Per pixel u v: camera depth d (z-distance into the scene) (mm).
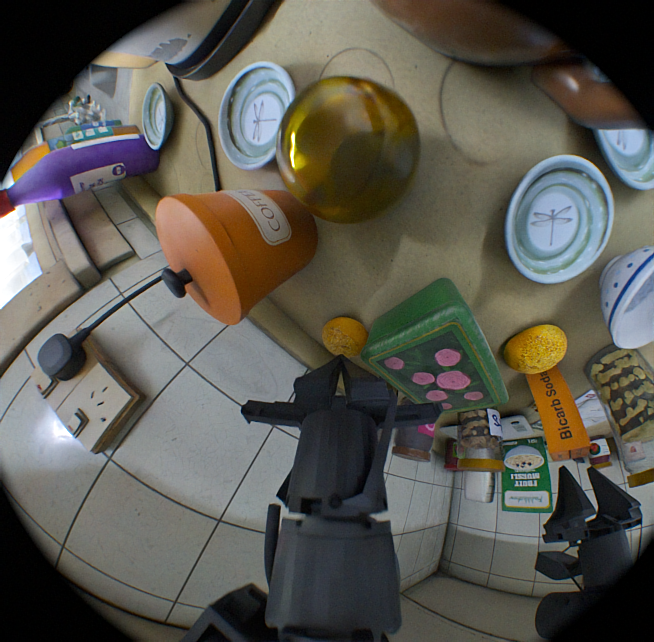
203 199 57
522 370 124
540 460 201
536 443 236
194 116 61
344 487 52
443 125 51
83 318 70
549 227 56
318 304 222
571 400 81
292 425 110
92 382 60
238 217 71
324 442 73
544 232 61
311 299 220
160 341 138
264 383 214
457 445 385
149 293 139
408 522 257
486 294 123
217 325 197
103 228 85
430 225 106
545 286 87
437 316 98
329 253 161
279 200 101
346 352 219
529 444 251
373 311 195
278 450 187
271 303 255
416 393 172
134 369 108
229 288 81
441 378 137
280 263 112
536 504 140
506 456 283
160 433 106
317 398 118
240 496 130
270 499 148
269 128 74
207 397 158
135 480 66
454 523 333
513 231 71
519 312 115
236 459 149
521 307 111
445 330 101
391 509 249
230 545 88
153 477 80
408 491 301
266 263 97
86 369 57
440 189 84
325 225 139
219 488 120
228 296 87
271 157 85
